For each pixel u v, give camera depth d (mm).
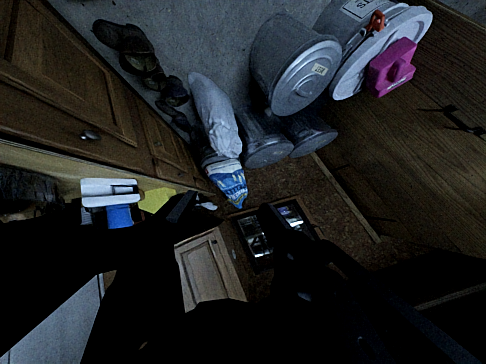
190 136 1172
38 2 311
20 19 259
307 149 1082
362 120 828
